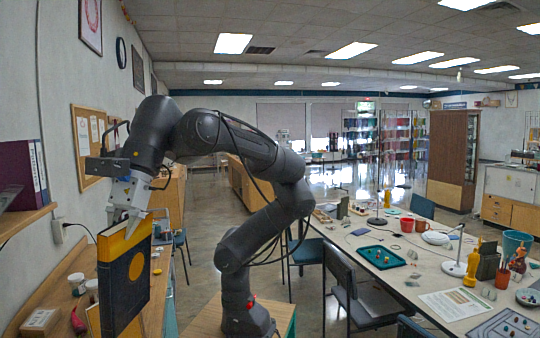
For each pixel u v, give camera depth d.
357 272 2.903
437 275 1.435
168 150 0.606
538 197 3.150
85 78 1.812
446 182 4.735
